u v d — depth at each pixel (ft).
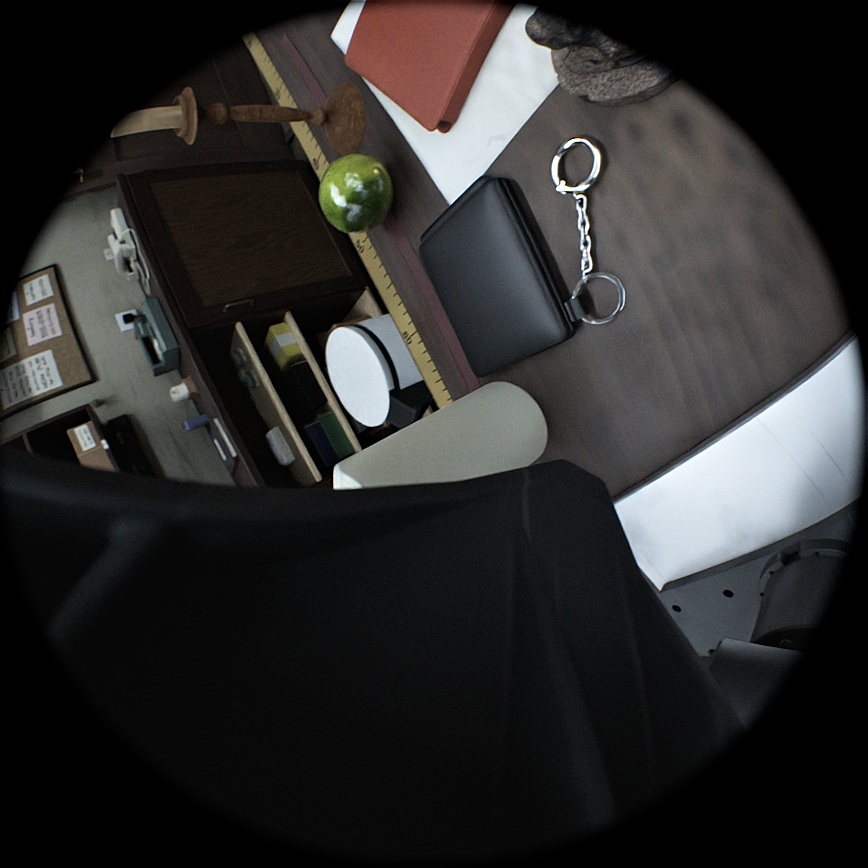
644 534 0.809
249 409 5.465
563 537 0.207
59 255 4.421
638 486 0.790
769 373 0.566
